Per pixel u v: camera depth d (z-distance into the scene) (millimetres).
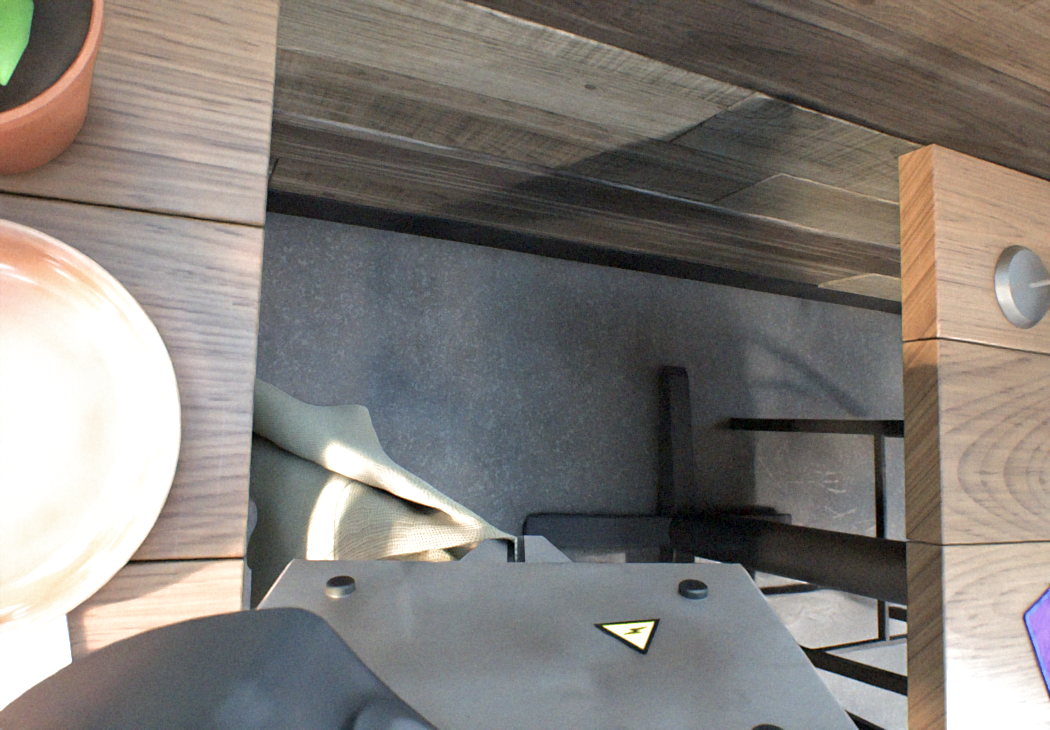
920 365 557
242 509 329
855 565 905
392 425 1126
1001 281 577
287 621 57
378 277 1136
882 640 1290
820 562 953
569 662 125
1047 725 563
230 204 338
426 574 158
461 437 1172
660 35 574
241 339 335
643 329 1340
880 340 1609
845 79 628
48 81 234
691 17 548
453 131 772
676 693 117
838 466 1522
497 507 1188
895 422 1089
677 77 638
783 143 764
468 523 229
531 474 1219
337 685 54
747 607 145
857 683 1495
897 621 1560
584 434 1269
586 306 1292
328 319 1097
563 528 1191
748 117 708
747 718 110
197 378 325
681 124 731
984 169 587
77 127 298
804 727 108
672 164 837
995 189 592
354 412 503
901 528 1589
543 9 546
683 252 1212
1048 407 598
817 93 655
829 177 852
